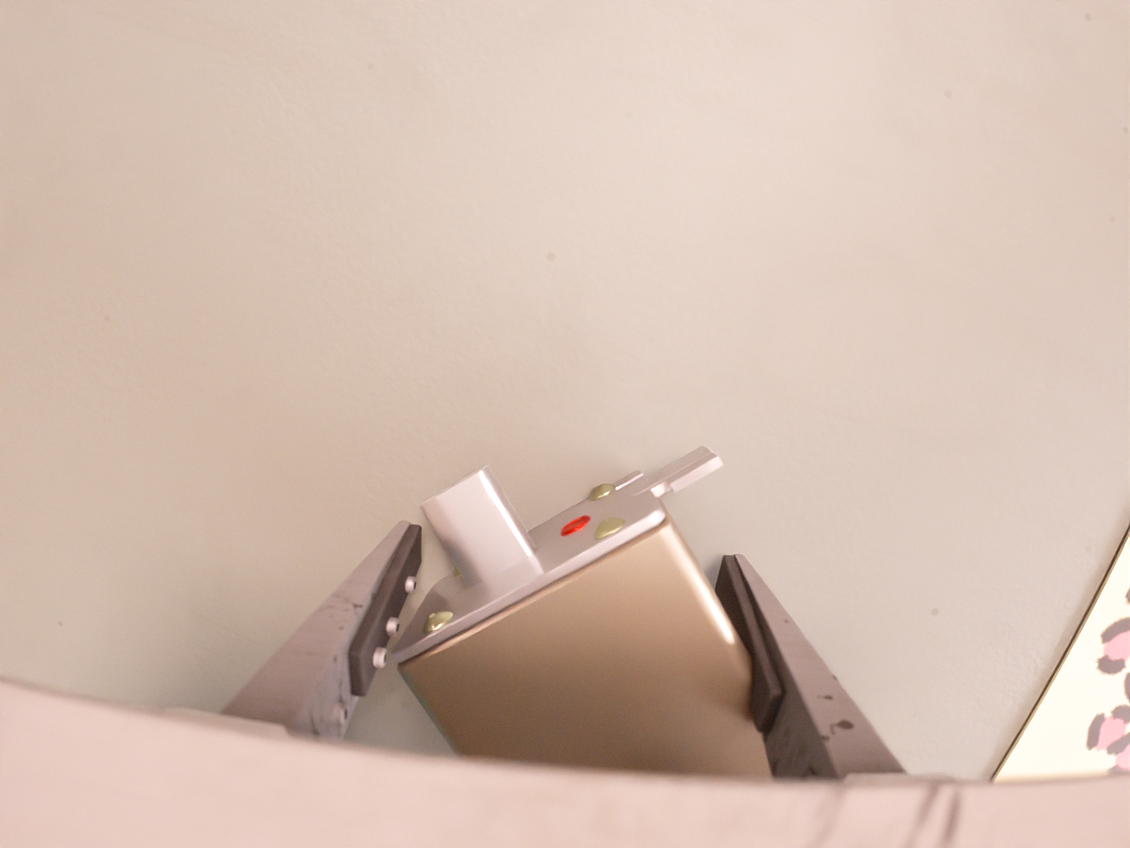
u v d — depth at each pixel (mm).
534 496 109
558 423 107
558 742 83
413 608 112
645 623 80
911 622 110
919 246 102
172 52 101
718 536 109
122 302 106
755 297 104
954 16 97
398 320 106
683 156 101
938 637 110
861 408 106
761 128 101
